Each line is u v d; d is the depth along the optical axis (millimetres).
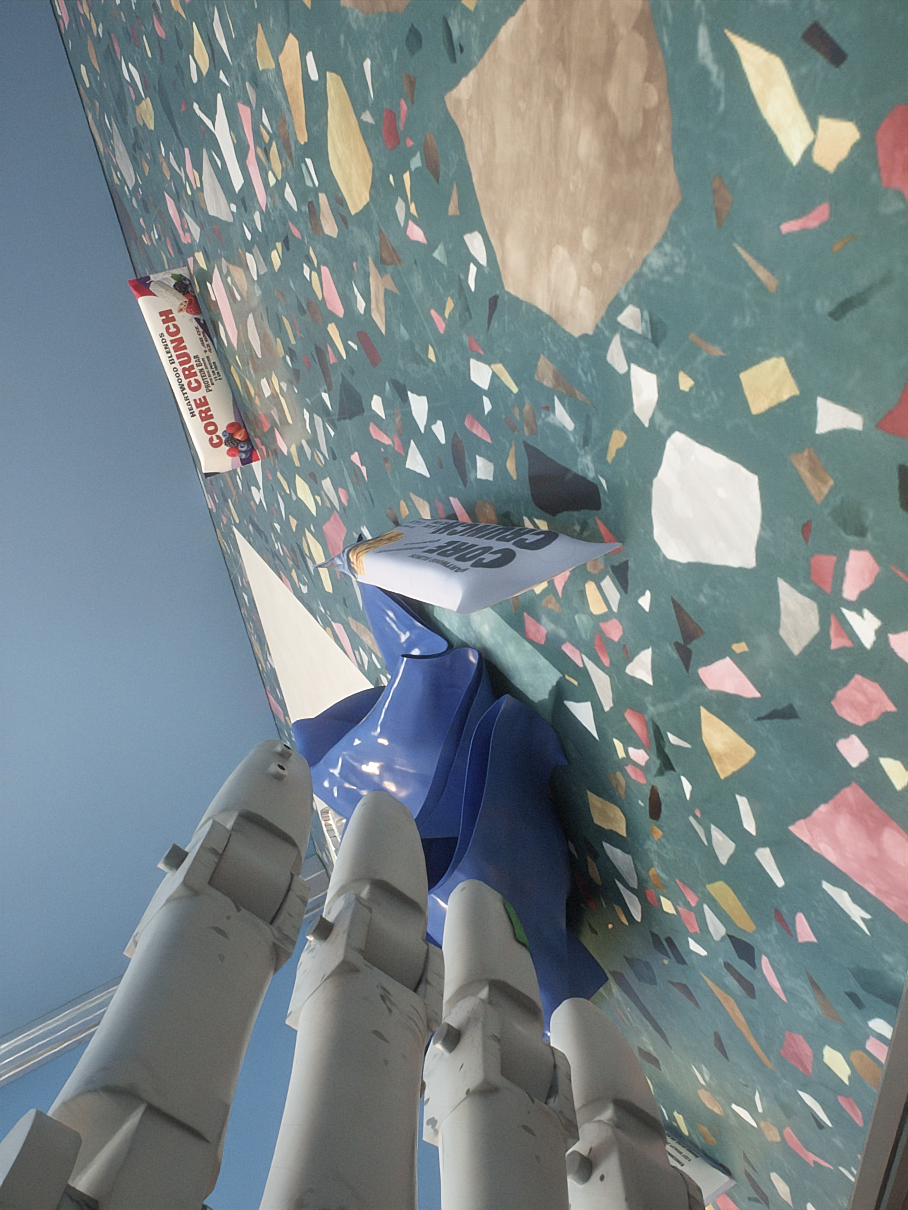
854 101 164
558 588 336
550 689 376
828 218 178
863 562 203
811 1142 325
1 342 806
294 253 448
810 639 227
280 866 105
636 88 209
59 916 1104
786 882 277
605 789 365
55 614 938
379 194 343
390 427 423
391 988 98
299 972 108
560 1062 109
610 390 261
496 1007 112
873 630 208
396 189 330
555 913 366
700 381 227
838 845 248
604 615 313
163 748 1076
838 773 237
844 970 267
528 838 366
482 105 264
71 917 1114
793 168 180
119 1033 73
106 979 1184
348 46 321
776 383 205
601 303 250
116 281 832
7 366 817
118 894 1135
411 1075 90
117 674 1004
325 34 333
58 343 830
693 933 344
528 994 117
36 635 938
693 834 316
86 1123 68
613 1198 99
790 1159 344
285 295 485
